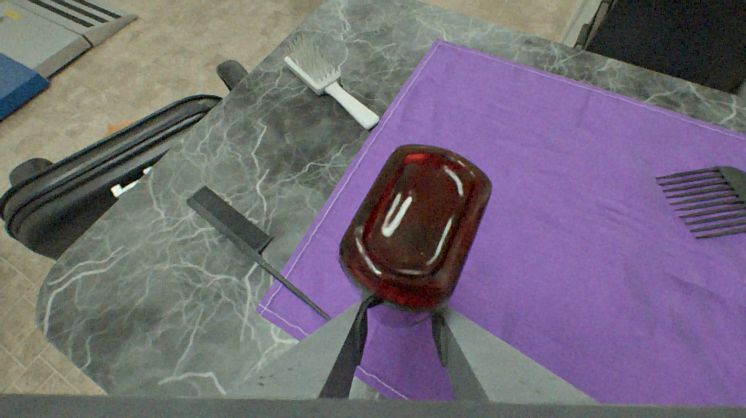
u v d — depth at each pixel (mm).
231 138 333
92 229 289
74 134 1575
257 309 252
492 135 324
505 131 326
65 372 1086
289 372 72
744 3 698
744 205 276
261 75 376
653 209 281
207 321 249
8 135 1585
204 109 480
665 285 251
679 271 255
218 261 272
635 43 860
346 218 286
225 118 346
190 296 259
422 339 238
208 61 1794
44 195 417
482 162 309
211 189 305
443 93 352
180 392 228
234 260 272
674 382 221
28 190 416
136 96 1683
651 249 264
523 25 1857
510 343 235
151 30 1939
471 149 317
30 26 1846
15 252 1294
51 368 1093
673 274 255
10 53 1738
